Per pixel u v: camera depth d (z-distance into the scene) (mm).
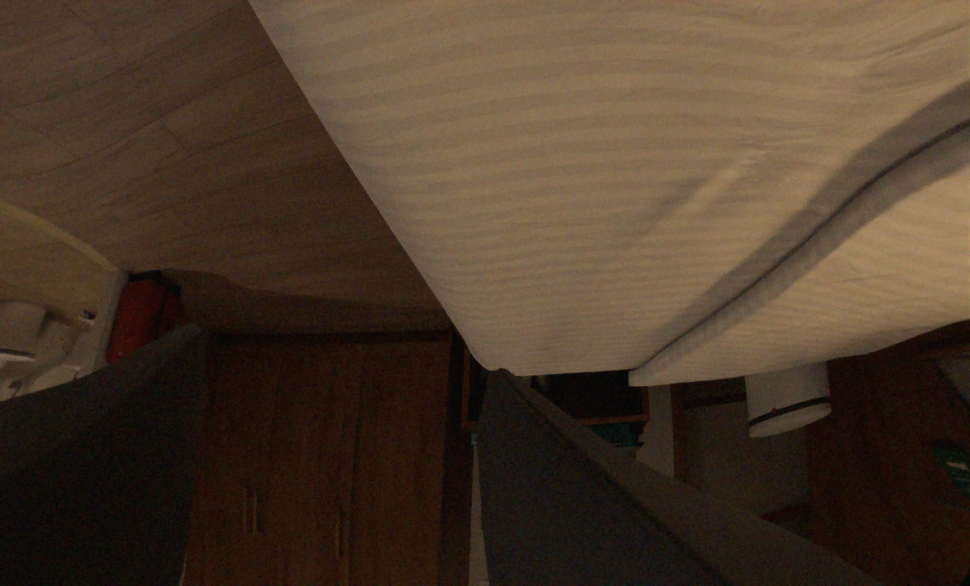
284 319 2270
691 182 336
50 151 1004
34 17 667
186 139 1043
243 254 1653
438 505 1838
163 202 1310
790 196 332
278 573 1776
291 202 1348
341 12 207
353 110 282
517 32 228
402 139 305
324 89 268
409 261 1675
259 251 1630
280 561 1809
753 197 342
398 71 250
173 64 789
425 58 243
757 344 587
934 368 1216
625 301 542
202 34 732
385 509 1876
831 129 247
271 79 899
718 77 236
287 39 230
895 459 1330
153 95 863
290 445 2106
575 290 519
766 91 235
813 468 1903
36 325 2392
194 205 1341
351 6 204
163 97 878
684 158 312
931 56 189
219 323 2405
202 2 657
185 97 898
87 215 1340
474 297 533
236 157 1141
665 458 2246
